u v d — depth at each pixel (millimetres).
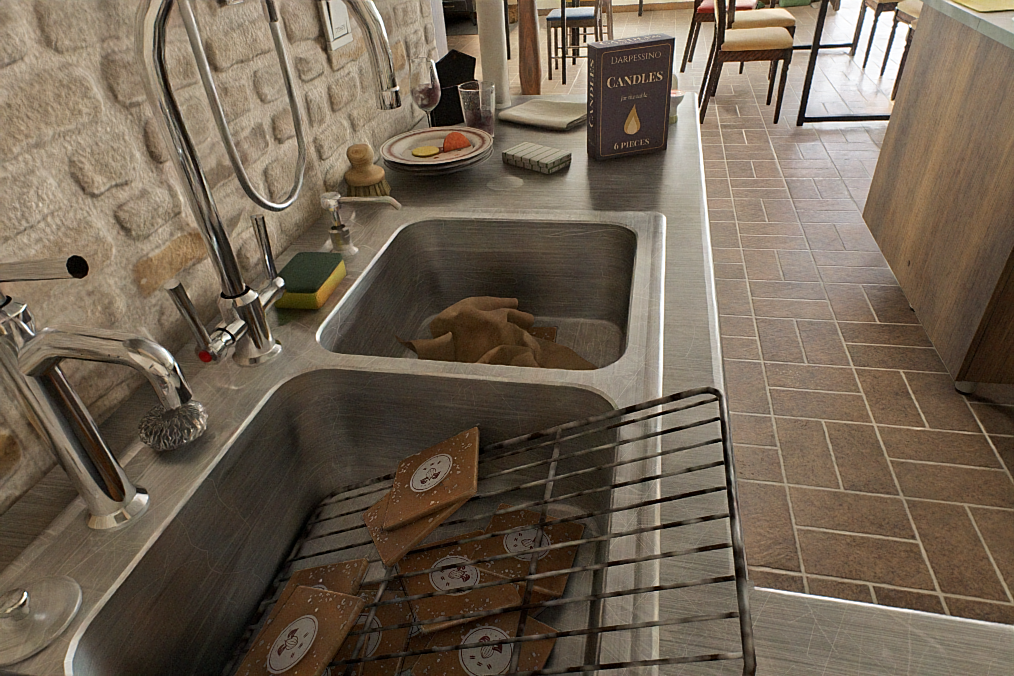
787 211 2998
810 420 1861
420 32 1448
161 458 600
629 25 7043
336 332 802
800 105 3893
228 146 757
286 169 956
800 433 1821
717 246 2766
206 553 583
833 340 2165
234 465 618
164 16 537
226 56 809
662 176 1092
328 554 707
